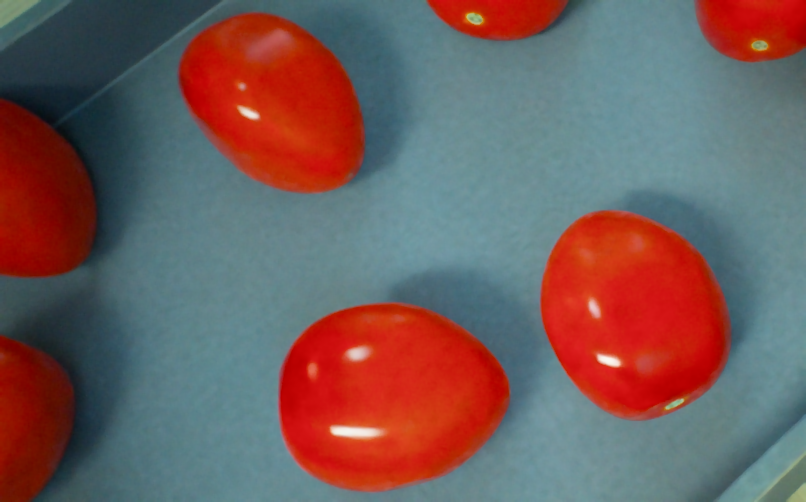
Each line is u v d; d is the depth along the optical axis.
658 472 0.354
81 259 0.384
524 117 0.407
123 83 0.425
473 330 0.377
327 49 0.375
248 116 0.353
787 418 0.358
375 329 0.327
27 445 0.338
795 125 0.398
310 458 0.324
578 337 0.324
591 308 0.324
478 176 0.399
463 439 0.330
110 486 0.365
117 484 0.366
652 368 0.322
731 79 0.407
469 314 0.379
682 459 0.355
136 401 0.376
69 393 0.356
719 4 0.370
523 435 0.362
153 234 0.400
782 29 0.372
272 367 0.377
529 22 0.395
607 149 0.400
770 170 0.392
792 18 0.369
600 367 0.322
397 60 0.420
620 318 0.323
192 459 0.367
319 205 0.399
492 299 0.381
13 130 0.367
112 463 0.368
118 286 0.393
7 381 0.336
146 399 0.376
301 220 0.398
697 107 0.404
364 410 0.319
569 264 0.333
